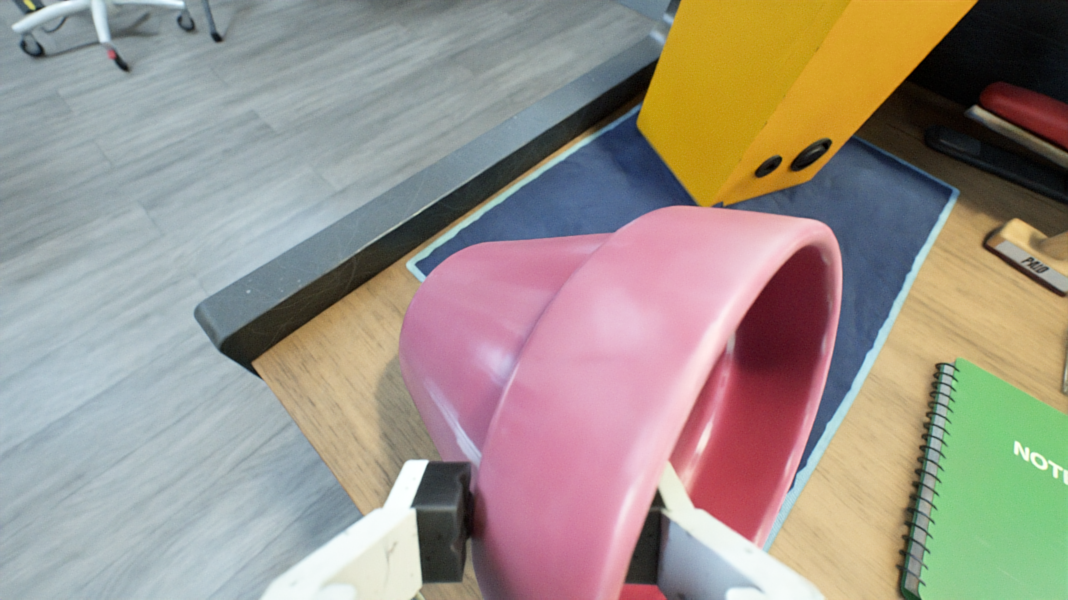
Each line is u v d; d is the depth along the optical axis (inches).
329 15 71.49
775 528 8.26
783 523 8.36
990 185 14.36
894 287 11.67
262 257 45.21
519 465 3.12
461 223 11.73
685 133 12.30
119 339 39.35
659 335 2.87
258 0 72.34
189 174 50.60
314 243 9.66
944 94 17.05
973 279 12.08
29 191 47.55
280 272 9.19
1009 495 8.55
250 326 8.64
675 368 2.68
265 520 32.67
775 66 9.13
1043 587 7.73
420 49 68.13
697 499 6.67
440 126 58.55
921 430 9.58
